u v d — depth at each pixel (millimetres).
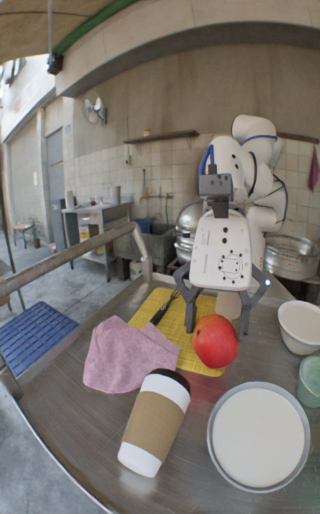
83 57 1800
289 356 276
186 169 2132
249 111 1608
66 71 1994
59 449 156
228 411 174
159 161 2257
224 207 265
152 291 505
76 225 3252
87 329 368
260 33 1106
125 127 2328
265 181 327
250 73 1451
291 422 142
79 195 3097
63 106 2750
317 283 1168
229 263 275
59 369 272
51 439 165
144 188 2423
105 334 298
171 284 535
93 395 239
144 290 510
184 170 2147
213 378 266
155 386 193
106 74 2072
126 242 2173
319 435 141
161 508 113
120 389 242
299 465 96
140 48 1588
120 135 2398
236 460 124
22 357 675
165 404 176
